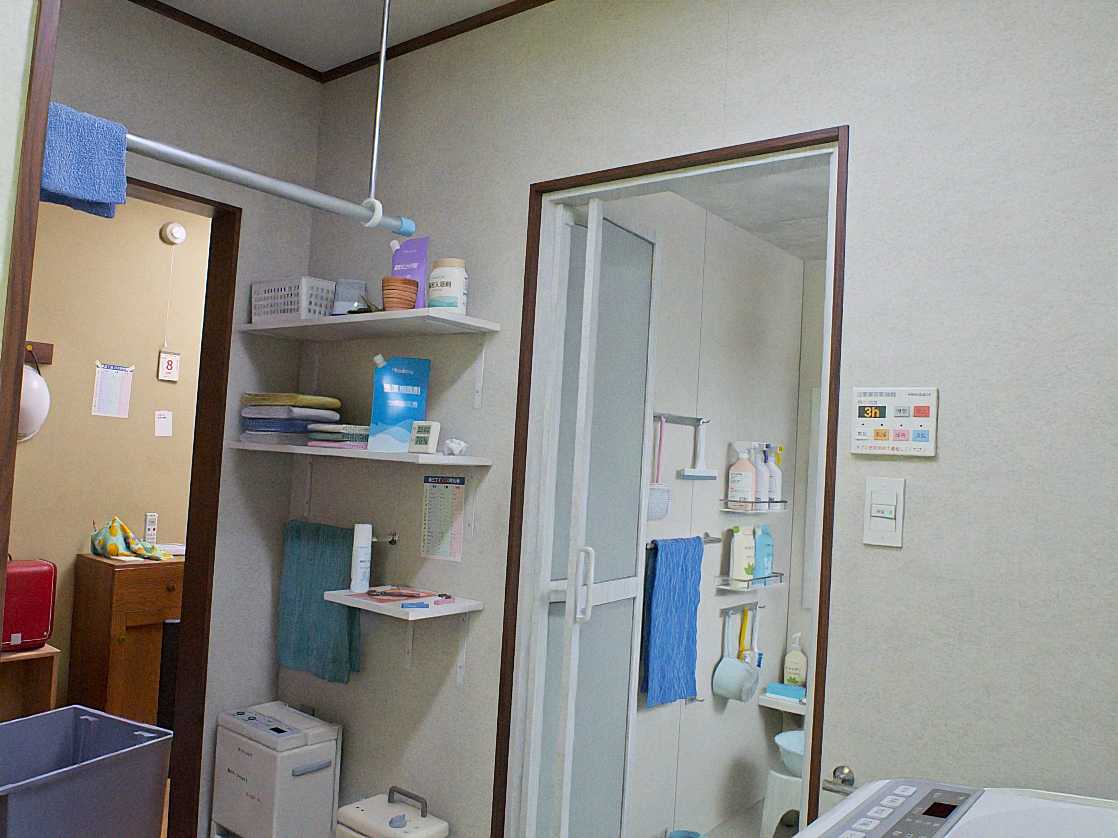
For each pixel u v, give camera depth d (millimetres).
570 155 2064
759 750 3264
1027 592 1396
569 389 2164
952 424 1489
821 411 1671
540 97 2137
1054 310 1402
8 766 2681
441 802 2167
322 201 1643
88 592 3359
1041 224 1423
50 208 3357
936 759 1462
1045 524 1388
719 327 2962
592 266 2061
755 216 2924
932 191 1538
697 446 2858
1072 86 1407
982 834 926
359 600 2050
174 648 3056
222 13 2332
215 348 2494
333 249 2610
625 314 2217
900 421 1532
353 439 2212
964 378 1482
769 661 3315
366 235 2517
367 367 2469
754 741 3229
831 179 1692
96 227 3497
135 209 3620
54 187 1254
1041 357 1410
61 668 3413
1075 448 1369
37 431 3329
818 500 1661
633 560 2285
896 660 1516
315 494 2575
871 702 1537
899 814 955
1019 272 1439
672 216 2716
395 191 2452
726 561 3028
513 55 2205
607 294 2137
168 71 2322
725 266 2989
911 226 1557
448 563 2213
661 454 2641
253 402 2421
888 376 1563
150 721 3350
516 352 2123
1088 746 1325
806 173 2465
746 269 3112
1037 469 1401
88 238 3473
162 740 2650
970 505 1461
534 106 2147
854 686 1558
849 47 1653
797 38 1721
